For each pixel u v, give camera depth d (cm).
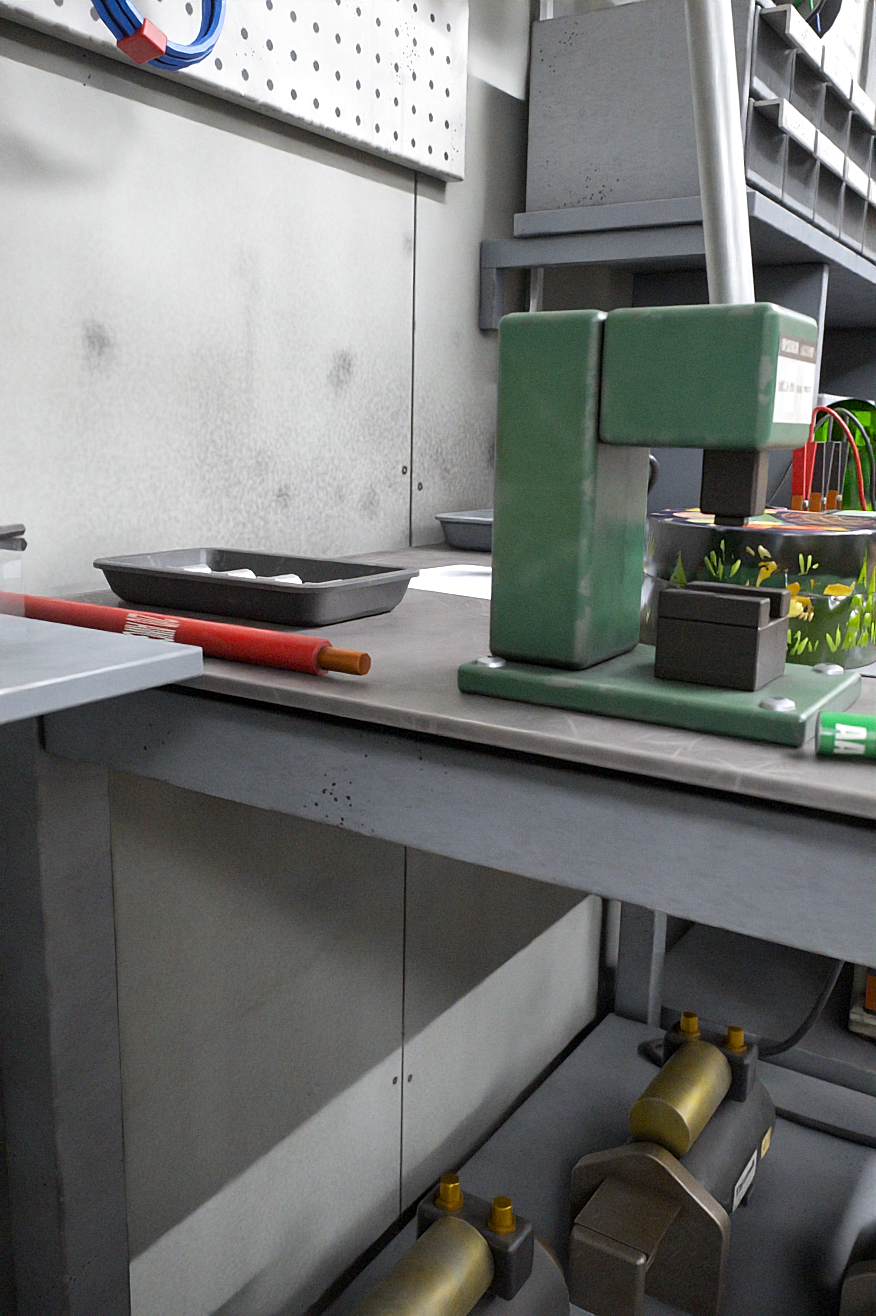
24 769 59.6
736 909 39.3
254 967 89.6
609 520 43.7
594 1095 133.2
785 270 114.9
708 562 50.1
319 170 84.2
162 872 79.4
